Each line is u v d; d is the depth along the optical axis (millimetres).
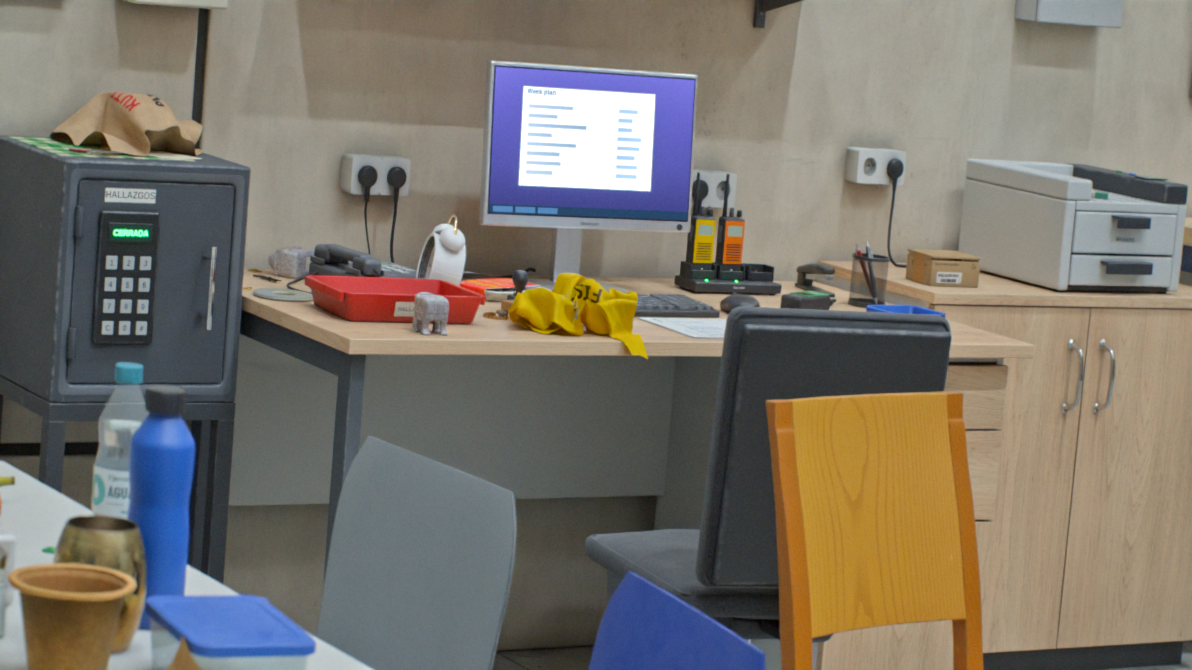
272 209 6114
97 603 2977
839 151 6842
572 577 6623
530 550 6556
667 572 5182
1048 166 7042
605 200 6209
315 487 6108
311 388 6071
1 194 5742
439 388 6227
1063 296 6666
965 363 6308
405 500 4006
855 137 6860
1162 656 7054
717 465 5014
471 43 6302
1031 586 6743
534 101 6108
